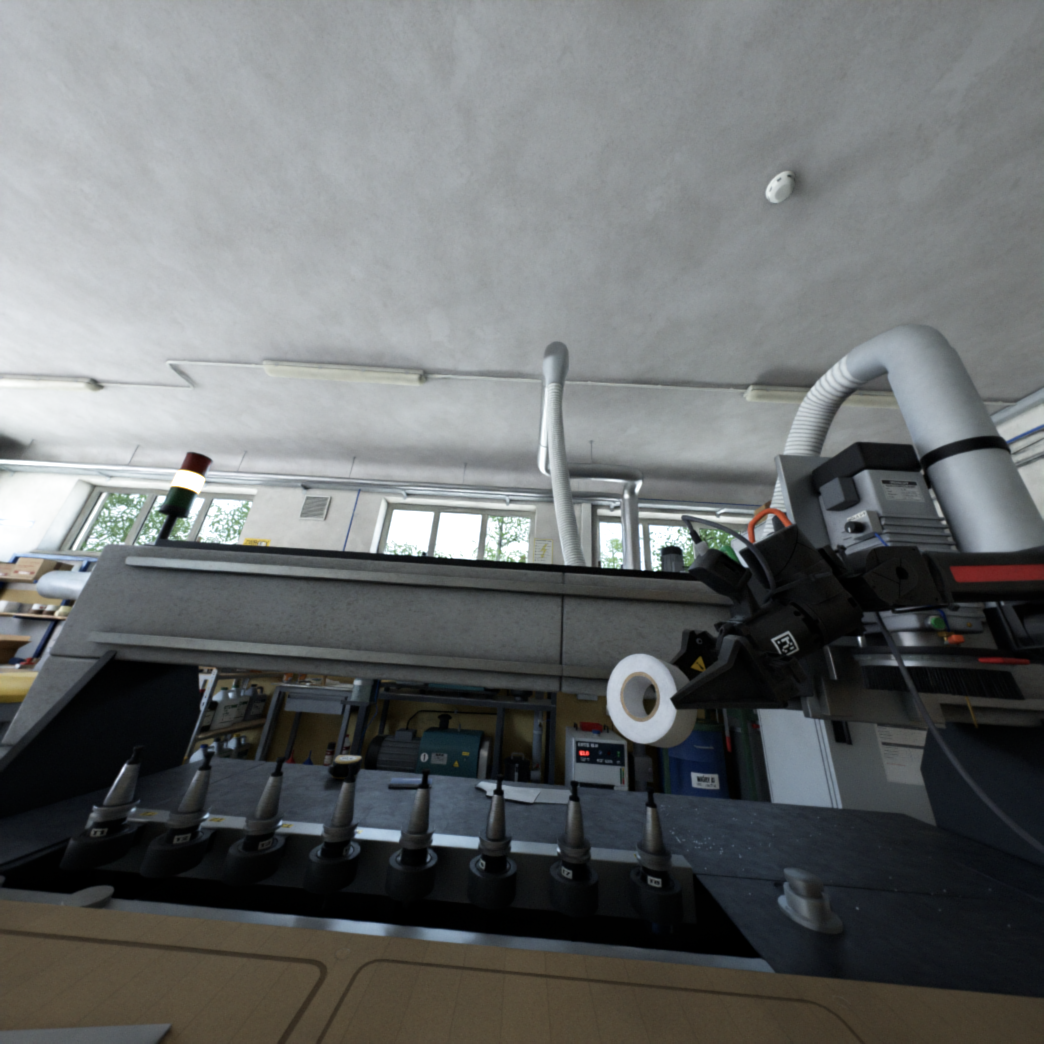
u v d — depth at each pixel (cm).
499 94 141.2
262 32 130.8
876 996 35.9
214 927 38.6
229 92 145.7
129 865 55.9
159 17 129.2
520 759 279.4
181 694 93.7
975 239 175.4
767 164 155.1
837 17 119.8
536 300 220.0
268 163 166.3
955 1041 31.8
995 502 60.6
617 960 38.1
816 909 48.3
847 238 178.6
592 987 34.6
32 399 350.0
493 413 323.0
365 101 145.5
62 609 337.4
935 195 160.9
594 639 80.0
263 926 39.2
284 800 75.2
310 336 256.9
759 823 81.0
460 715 331.3
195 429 380.4
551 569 86.8
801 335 230.1
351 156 161.9
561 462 180.4
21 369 310.4
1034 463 262.4
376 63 135.9
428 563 87.5
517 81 137.7
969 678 53.6
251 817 53.4
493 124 149.2
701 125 145.4
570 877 50.2
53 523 406.1
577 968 36.7
